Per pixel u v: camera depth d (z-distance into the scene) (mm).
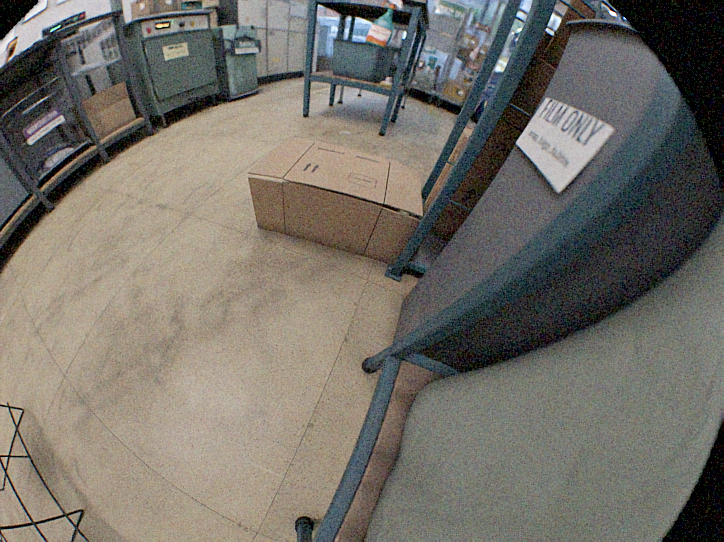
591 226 52
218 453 307
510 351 233
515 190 152
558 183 91
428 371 275
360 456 220
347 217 447
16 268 393
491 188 204
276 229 544
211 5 614
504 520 53
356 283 505
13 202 334
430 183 461
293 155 454
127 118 728
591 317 119
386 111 895
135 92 632
